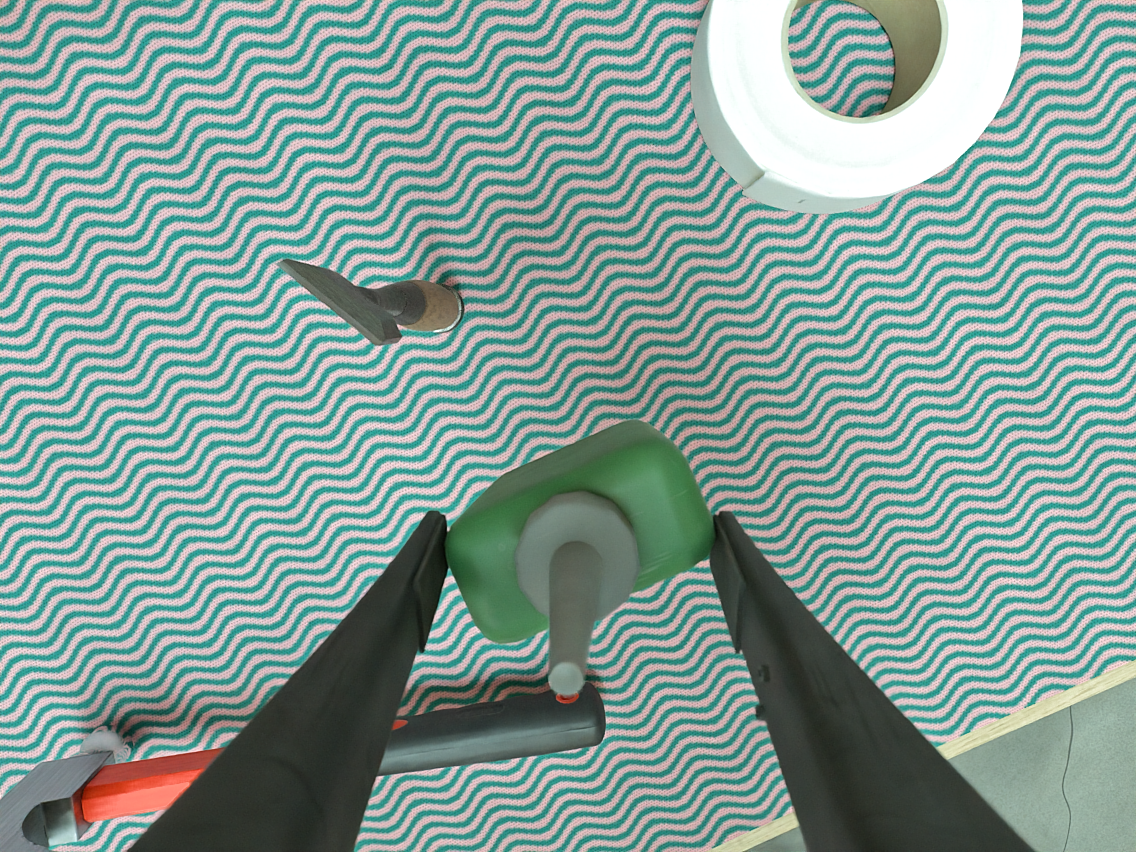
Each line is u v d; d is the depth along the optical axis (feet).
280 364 1.455
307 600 1.516
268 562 1.506
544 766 1.564
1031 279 1.439
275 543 1.501
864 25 1.379
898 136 1.235
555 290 1.438
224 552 1.503
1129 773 4.745
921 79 1.257
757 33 1.212
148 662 1.532
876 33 1.381
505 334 1.449
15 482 1.484
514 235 1.425
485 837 1.583
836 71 1.389
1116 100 1.398
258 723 0.324
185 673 1.535
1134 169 1.414
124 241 1.425
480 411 1.468
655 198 1.417
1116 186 1.417
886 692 1.545
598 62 1.386
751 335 1.451
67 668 1.533
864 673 0.355
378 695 0.365
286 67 1.386
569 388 1.463
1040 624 1.527
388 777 1.566
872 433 1.476
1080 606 1.522
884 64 1.388
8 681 1.536
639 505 0.485
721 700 1.546
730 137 1.261
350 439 1.475
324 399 1.464
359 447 1.477
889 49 1.385
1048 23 1.380
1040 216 1.424
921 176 1.243
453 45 1.381
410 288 1.075
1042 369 1.461
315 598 1.516
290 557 1.505
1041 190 1.418
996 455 1.482
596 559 0.422
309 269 0.817
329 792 0.299
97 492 1.487
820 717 0.327
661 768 1.565
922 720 1.553
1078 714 4.696
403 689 0.418
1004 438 1.478
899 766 0.297
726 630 1.527
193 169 1.408
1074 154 1.410
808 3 1.364
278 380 1.459
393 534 1.499
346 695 0.342
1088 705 4.688
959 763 4.736
